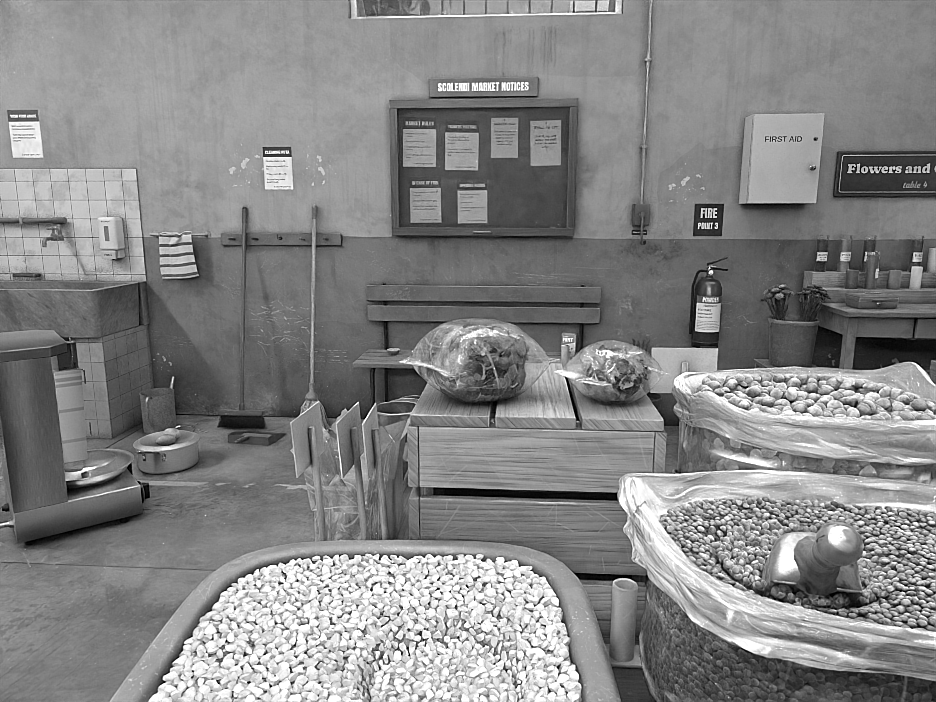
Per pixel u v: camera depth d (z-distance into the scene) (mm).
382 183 3949
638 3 3672
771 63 3683
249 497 3066
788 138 3609
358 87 3857
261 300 4133
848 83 3675
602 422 673
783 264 3878
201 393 4275
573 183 3809
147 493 2887
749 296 3926
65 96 3981
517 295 3968
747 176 3689
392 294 4019
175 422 4019
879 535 553
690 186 3833
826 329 3931
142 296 4115
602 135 3814
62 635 2067
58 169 4058
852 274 3653
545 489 690
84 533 2721
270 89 3892
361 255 4038
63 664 1934
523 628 566
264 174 3985
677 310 3970
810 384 769
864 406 683
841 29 3627
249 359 4210
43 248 4157
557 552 702
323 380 4202
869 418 649
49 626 2111
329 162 3947
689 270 3921
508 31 3745
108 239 4020
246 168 3987
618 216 3892
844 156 3731
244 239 4013
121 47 3906
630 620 630
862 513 584
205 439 3845
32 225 4134
